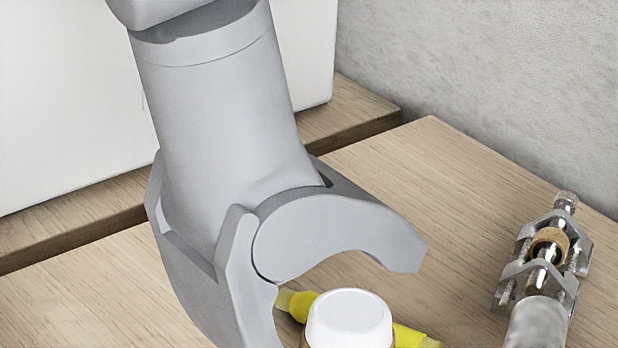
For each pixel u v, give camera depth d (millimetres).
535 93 1087
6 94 973
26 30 960
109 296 907
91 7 989
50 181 1035
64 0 970
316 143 1163
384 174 1059
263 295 648
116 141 1061
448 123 1180
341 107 1211
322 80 1183
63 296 904
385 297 922
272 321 658
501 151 1138
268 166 631
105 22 1003
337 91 1236
